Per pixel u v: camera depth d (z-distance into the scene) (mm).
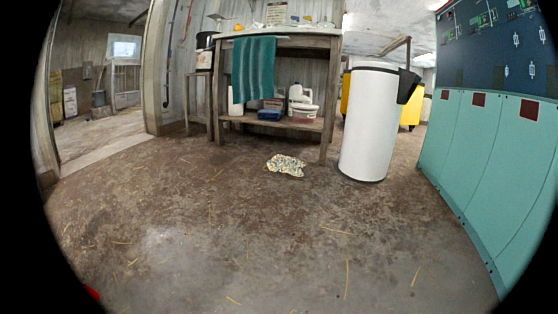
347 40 4831
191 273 269
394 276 301
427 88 5909
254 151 1197
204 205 576
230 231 478
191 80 1572
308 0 1223
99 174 443
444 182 652
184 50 1352
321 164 1056
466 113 541
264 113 1115
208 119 1221
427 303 159
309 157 1183
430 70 5571
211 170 857
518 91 185
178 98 1424
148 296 121
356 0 2216
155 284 172
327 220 589
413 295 208
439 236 406
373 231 515
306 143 1465
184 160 903
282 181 853
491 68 329
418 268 300
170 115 1344
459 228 401
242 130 1563
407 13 2120
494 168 302
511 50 181
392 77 705
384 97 736
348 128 912
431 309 131
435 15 735
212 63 1200
